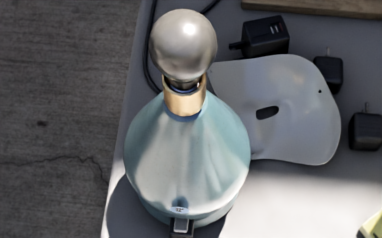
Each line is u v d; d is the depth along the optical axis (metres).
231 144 0.628
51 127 1.628
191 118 0.573
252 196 0.754
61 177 1.563
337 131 0.756
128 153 0.659
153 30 0.482
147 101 0.817
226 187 0.645
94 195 1.539
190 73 0.484
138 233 0.735
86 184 1.553
